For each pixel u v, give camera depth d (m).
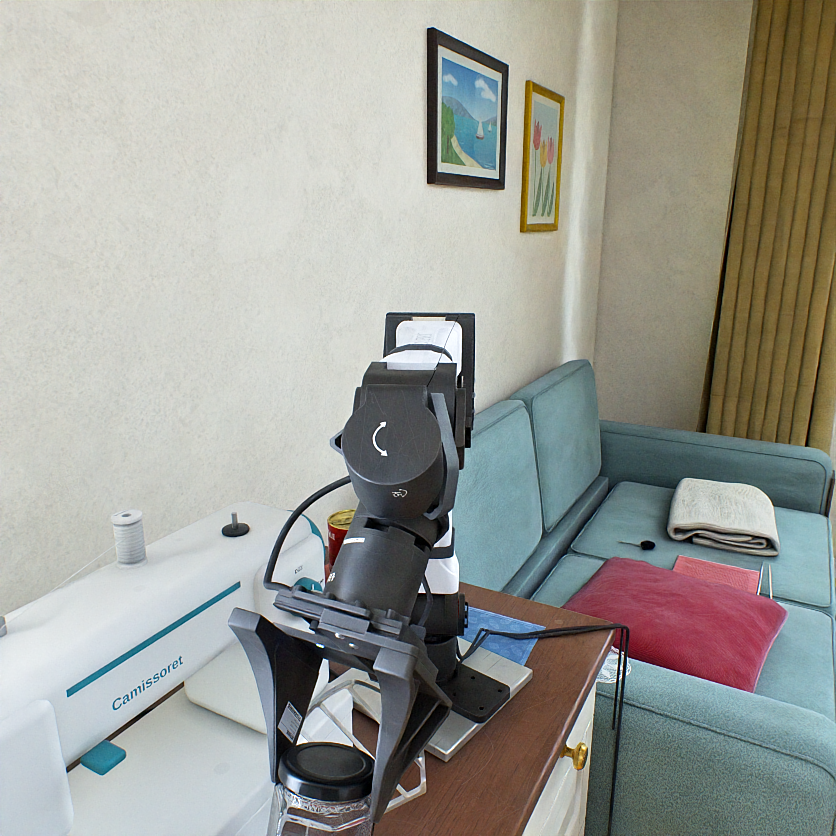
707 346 2.708
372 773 0.415
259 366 1.101
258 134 1.031
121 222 0.847
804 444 2.362
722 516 1.974
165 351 0.932
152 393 0.923
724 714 1.048
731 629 1.367
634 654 1.322
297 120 1.103
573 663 0.938
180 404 0.968
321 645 0.431
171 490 0.974
